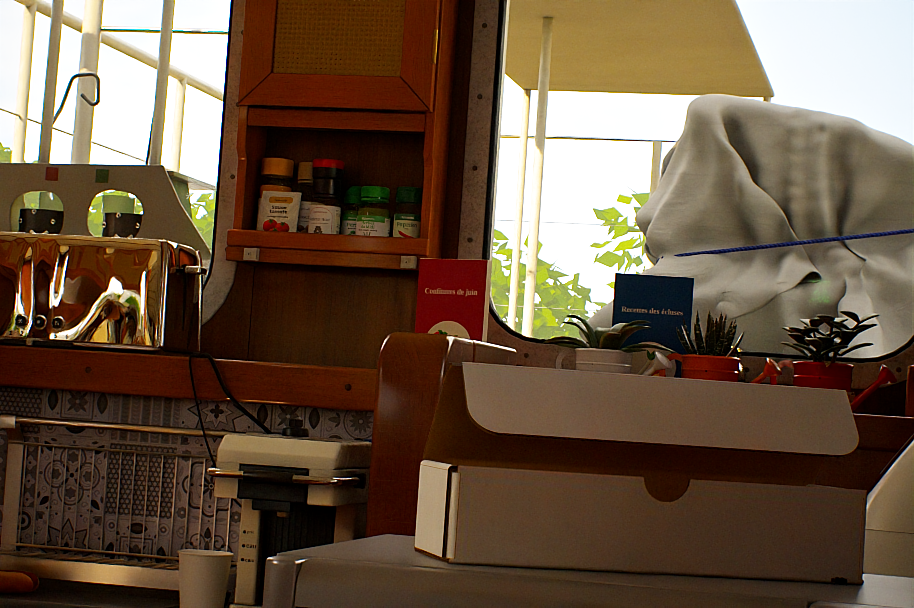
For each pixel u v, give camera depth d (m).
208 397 2.877
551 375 1.399
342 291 3.123
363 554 1.384
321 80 3.030
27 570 2.775
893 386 2.927
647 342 2.938
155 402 2.935
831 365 2.769
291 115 3.057
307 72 3.044
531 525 1.363
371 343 3.107
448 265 2.928
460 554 1.351
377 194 3.042
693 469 1.490
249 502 2.479
